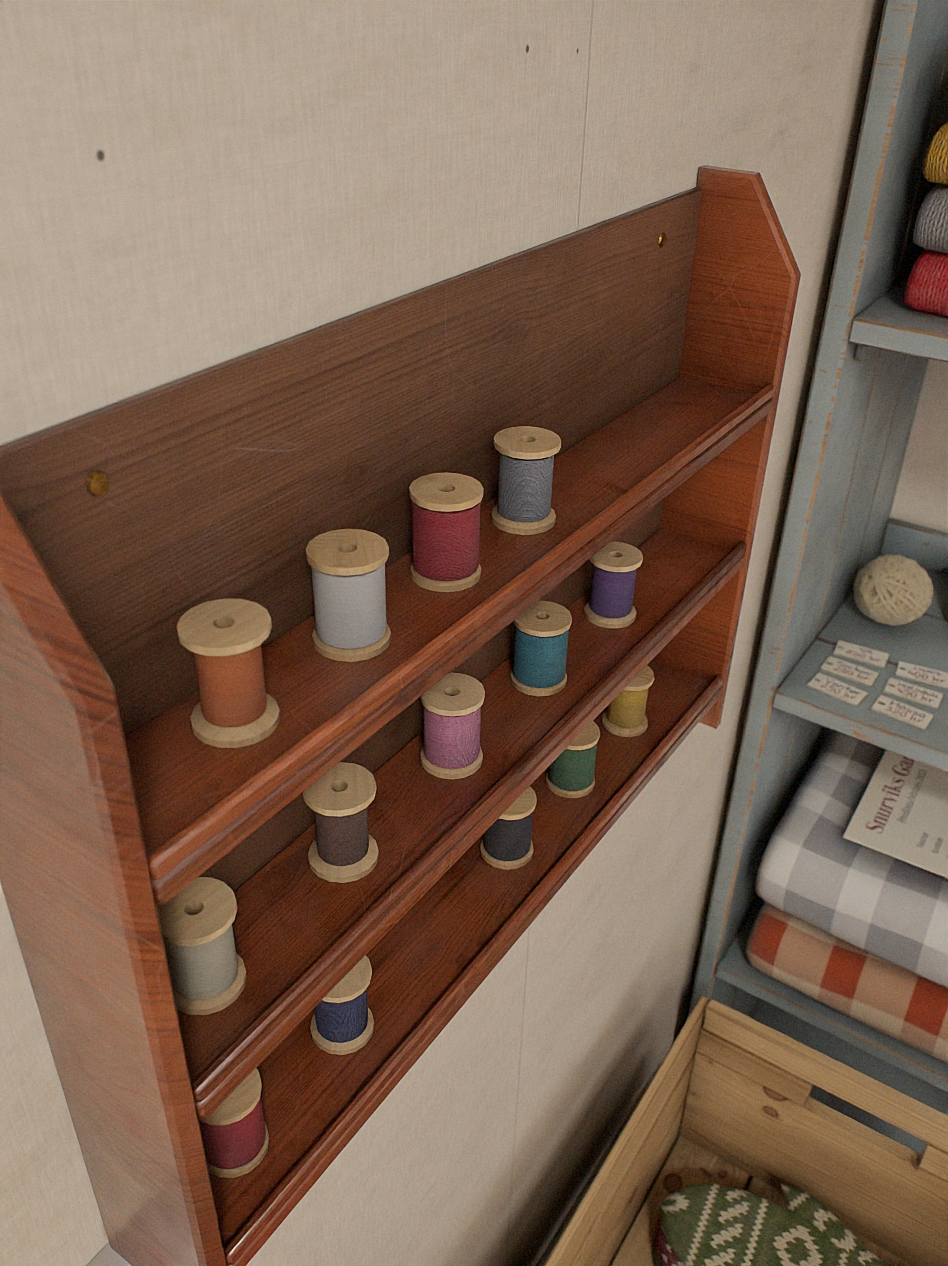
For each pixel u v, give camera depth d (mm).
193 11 306
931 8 767
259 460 380
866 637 1127
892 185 827
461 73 413
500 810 500
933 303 845
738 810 1133
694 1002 1303
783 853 1138
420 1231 799
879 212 821
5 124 271
